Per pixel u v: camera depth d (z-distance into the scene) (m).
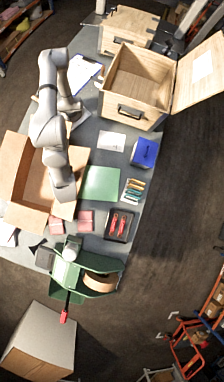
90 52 0.750
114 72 0.676
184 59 0.505
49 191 0.725
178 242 1.684
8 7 0.708
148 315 1.642
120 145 0.782
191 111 1.716
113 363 1.572
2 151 0.539
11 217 0.542
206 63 0.369
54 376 0.686
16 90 1.377
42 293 1.439
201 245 1.740
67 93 0.483
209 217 1.754
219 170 1.780
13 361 0.628
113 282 0.599
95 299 1.535
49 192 0.725
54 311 1.448
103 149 0.769
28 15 1.093
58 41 1.433
